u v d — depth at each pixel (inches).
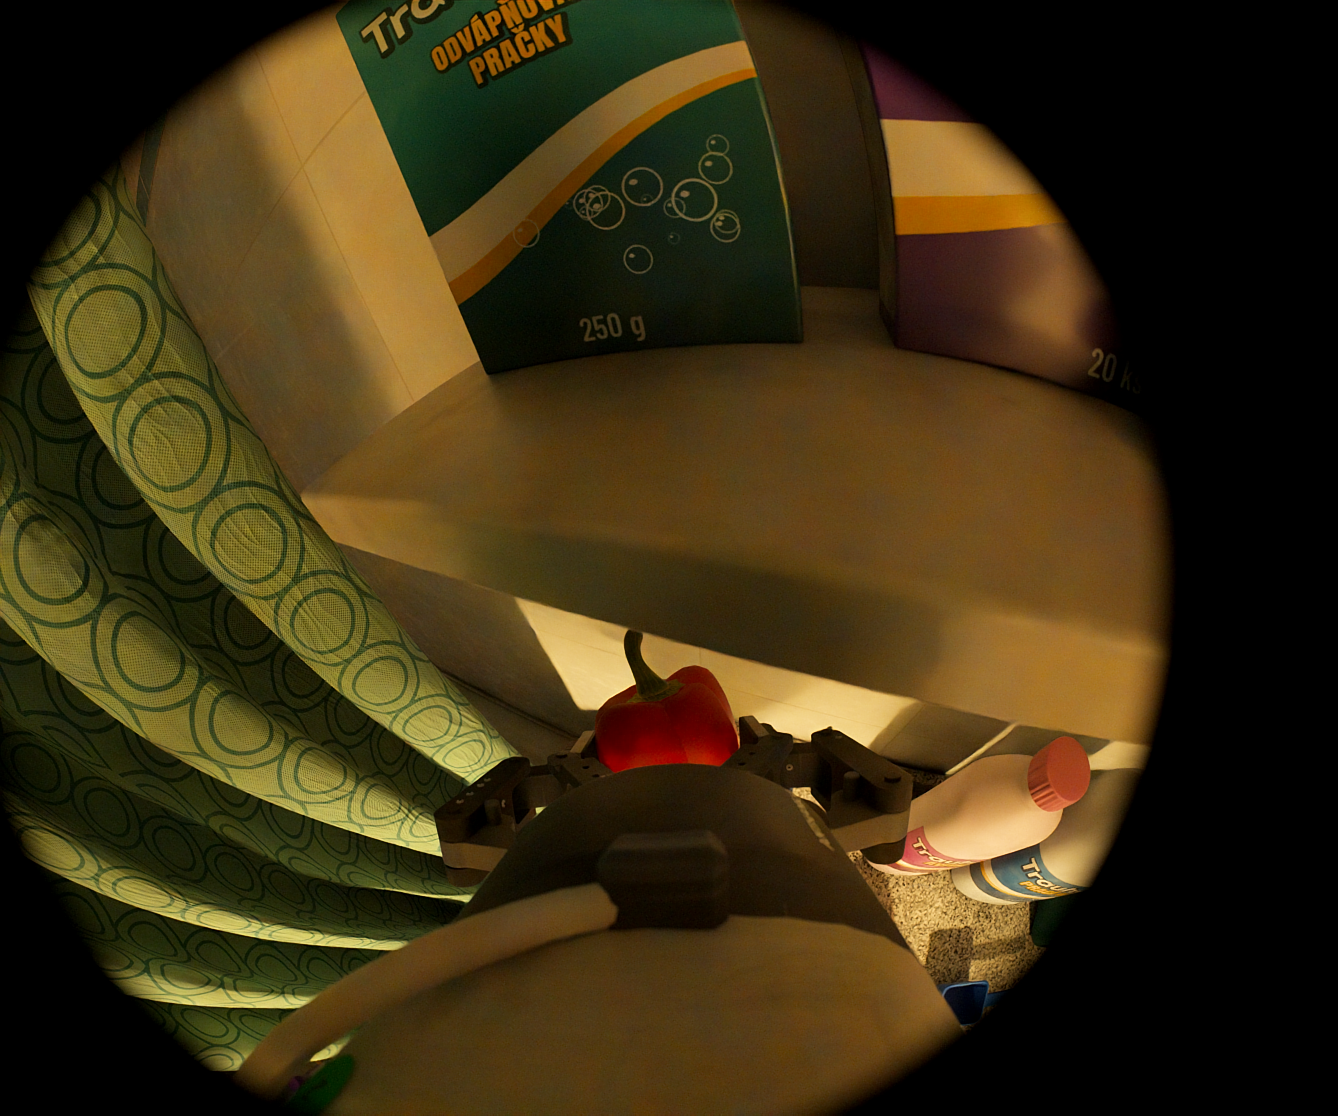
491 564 2.27
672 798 2.08
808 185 3.17
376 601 8.76
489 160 2.24
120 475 4.87
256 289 10.14
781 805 2.02
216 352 15.77
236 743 5.79
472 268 3.17
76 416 3.67
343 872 8.90
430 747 11.05
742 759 4.22
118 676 3.80
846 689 10.25
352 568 8.29
